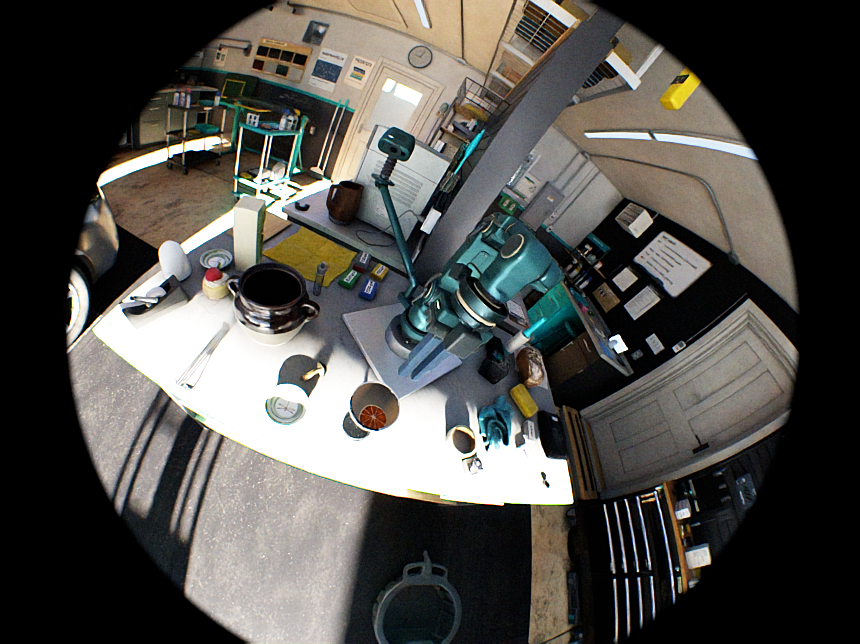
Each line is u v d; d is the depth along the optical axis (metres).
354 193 0.825
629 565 0.832
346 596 0.665
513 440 0.684
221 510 0.652
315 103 2.344
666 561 0.658
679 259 1.760
